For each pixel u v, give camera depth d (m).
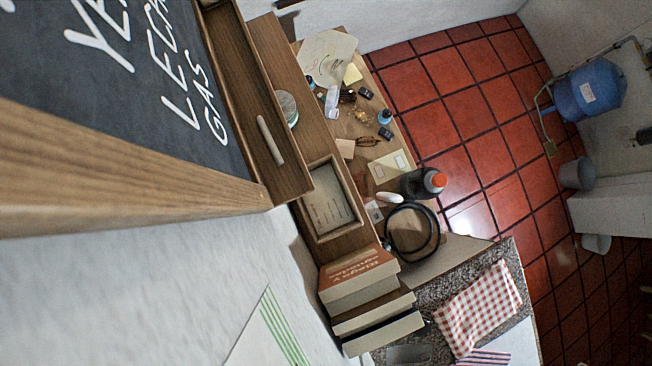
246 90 0.339
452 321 0.759
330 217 0.611
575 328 1.619
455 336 0.757
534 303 1.654
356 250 0.609
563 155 1.742
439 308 0.794
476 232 1.701
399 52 1.806
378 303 0.403
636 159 1.251
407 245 0.971
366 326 0.415
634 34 0.925
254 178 0.299
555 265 1.672
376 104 1.014
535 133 1.757
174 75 0.175
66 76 0.064
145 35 0.141
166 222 0.112
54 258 0.052
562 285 1.657
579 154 1.743
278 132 0.334
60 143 0.050
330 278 0.468
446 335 0.764
